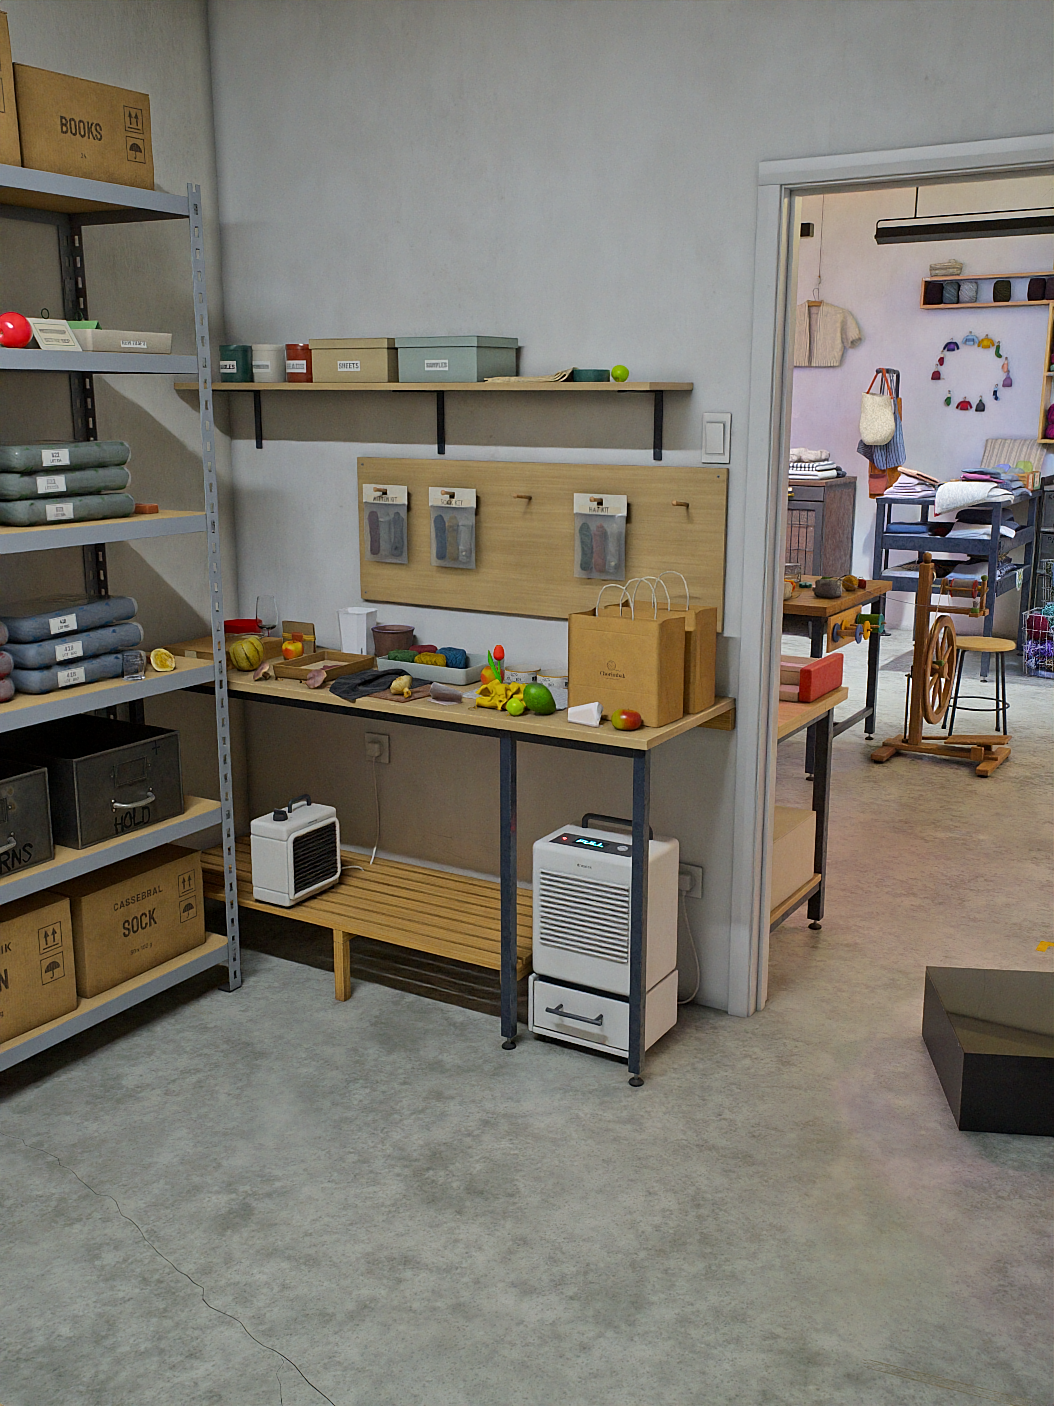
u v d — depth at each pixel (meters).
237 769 4.261
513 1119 3.035
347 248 3.728
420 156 3.557
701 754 3.463
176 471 3.901
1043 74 2.783
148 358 3.180
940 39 2.869
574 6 3.265
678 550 3.370
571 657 3.159
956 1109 3.023
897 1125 3.018
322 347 3.555
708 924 3.546
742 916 3.476
